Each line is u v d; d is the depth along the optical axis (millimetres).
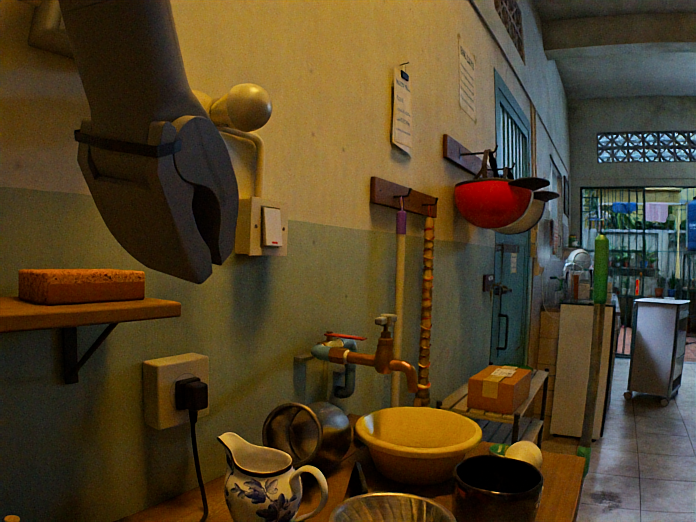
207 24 617
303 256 833
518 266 2550
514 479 543
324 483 437
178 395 548
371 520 440
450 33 1503
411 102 1189
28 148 422
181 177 278
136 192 278
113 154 272
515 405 1336
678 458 2278
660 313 3364
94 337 496
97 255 499
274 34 742
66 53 433
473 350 1792
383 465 660
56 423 451
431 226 1232
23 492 409
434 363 1419
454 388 1607
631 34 3225
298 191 815
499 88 2101
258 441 739
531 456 638
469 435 701
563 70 4609
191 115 285
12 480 400
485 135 1874
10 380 409
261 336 743
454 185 1530
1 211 402
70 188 467
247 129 550
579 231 5480
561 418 2814
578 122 5466
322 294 887
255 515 429
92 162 287
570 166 5536
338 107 916
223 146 304
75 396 473
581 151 5456
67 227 466
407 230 1211
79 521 463
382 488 642
